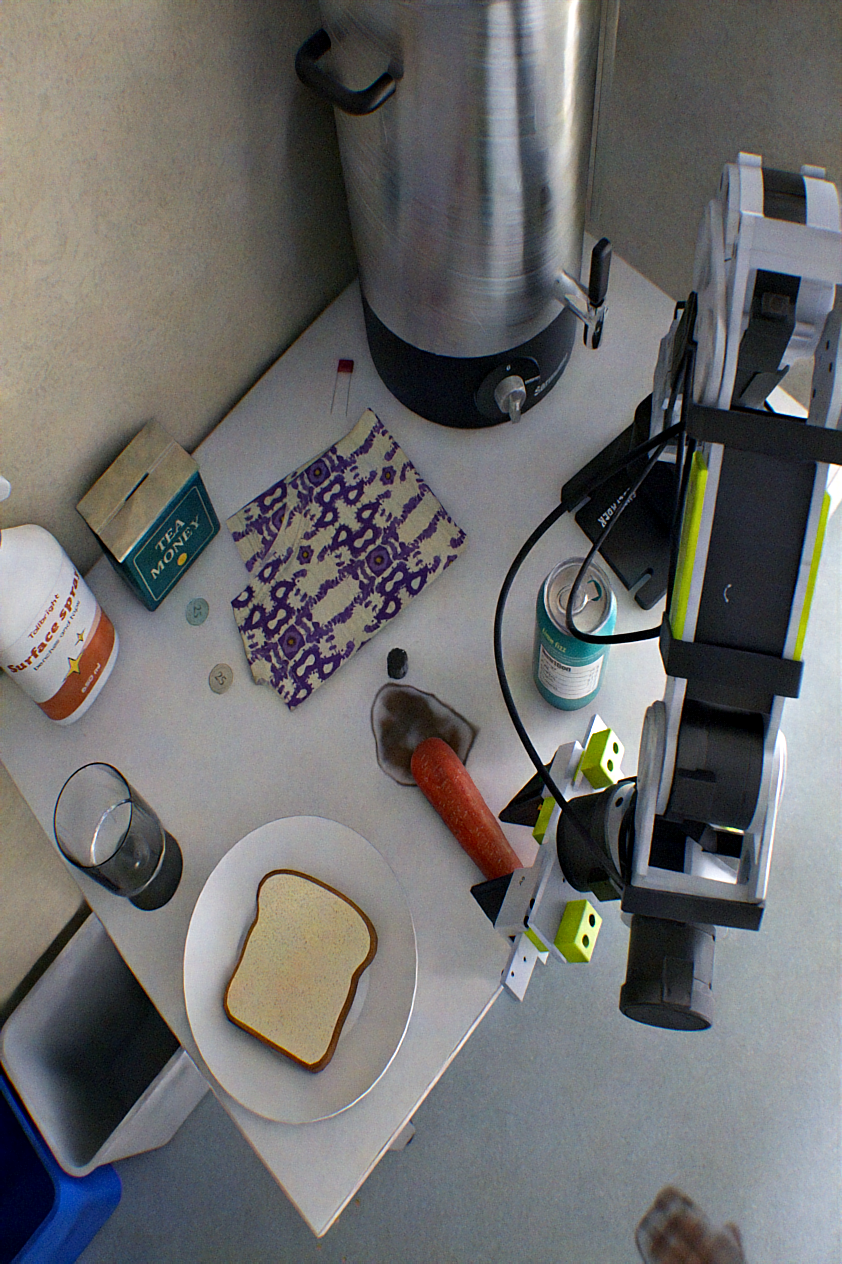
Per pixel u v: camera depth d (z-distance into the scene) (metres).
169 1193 1.347
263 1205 1.333
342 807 0.781
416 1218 1.311
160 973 0.741
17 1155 1.329
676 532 0.514
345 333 0.963
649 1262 1.260
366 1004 0.715
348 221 0.948
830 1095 1.318
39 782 0.811
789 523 0.458
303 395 0.939
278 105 0.785
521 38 0.582
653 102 0.972
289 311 0.949
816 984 1.380
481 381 0.839
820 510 0.450
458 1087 1.376
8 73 0.571
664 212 1.062
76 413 0.784
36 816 0.799
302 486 0.888
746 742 0.497
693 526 0.468
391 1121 0.687
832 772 1.499
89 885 0.773
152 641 0.852
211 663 0.839
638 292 0.953
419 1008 0.717
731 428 0.445
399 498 0.874
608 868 0.513
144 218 0.734
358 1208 1.323
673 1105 1.338
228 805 0.789
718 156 0.947
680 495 0.508
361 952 0.716
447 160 0.653
